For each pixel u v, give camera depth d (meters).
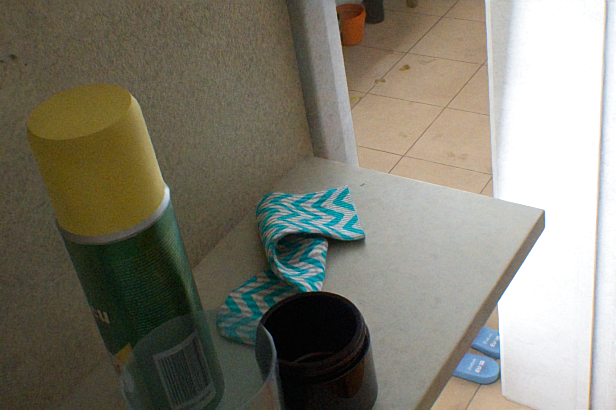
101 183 0.452
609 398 2.084
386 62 3.814
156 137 0.633
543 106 1.785
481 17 3.998
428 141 3.316
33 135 0.448
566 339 2.115
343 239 0.671
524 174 1.905
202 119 0.671
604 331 2.039
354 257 0.664
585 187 1.827
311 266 0.646
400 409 0.549
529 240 0.658
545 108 1.785
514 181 1.930
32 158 0.546
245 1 0.682
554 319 2.099
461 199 0.698
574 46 1.675
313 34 0.741
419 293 0.625
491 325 2.564
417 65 3.756
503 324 2.198
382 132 3.407
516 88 1.794
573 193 1.866
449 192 0.707
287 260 0.660
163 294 0.500
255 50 0.706
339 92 0.796
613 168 1.781
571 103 1.748
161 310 0.504
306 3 0.723
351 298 0.631
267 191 0.762
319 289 0.627
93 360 0.630
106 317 0.506
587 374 2.127
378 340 0.596
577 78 1.710
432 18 4.059
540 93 1.771
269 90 0.733
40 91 0.540
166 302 0.504
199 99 0.663
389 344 0.592
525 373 2.257
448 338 0.588
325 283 0.647
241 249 0.691
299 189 0.740
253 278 0.656
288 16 0.732
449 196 0.703
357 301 0.628
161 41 0.616
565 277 2.008
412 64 3.768
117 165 0.451
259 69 0.715
